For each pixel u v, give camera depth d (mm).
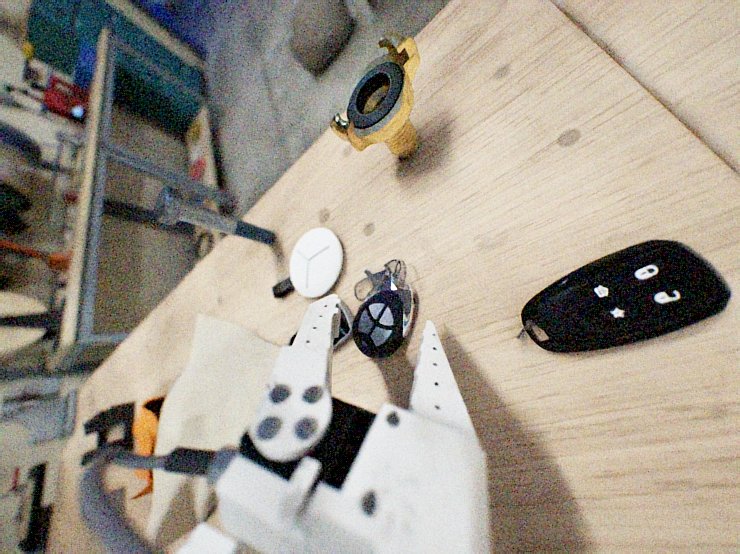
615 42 109
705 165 90
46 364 1294
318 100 1685
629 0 108
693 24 96
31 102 1773
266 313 234
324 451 65
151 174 1675
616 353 97
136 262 1869
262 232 229
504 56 136
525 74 129
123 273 1774
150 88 2279
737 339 82
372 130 125
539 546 103
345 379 172
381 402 154
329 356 94
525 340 115
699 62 94
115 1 2552
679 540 83
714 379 83
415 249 153
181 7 4171
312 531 51
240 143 2285
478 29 146
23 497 917
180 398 271
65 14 1900
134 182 2113
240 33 2593
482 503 57
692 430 85
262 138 2062
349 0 1623
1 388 1190
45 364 1325
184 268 2139
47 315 1072
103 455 62
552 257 113
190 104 2575
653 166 98
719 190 88
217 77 2821
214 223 193
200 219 185
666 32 100
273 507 55
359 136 130
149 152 2345
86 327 1108
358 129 131
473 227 134
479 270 130
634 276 88
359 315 158
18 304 1029
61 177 1726
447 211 144
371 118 125
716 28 93
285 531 52
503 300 122
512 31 135
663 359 90
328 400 70
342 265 186
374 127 125
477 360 125
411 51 115
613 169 104
